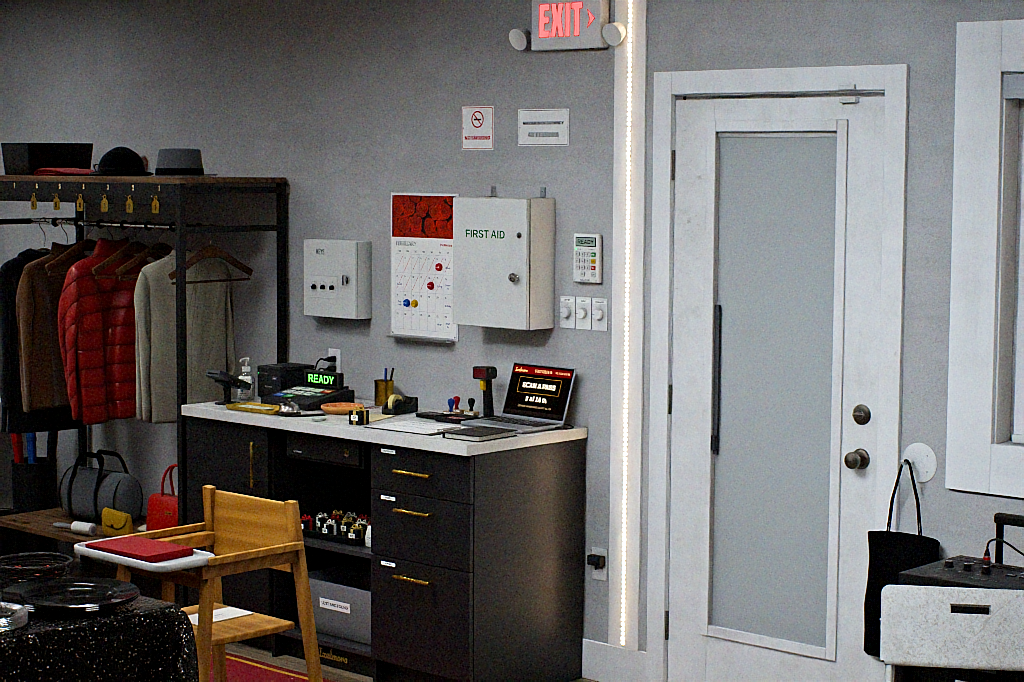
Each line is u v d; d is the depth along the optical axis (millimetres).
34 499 8785
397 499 6652
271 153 7889
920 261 5914
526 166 6966
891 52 5936
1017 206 5777
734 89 6316
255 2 7900
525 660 6679
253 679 6834
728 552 6497
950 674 5110
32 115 9005
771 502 6368
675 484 6601
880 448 6028
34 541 8803
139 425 8595
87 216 8761
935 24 5828
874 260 6023
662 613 6650
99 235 8709
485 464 6464
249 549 5429
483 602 6500
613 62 6669
